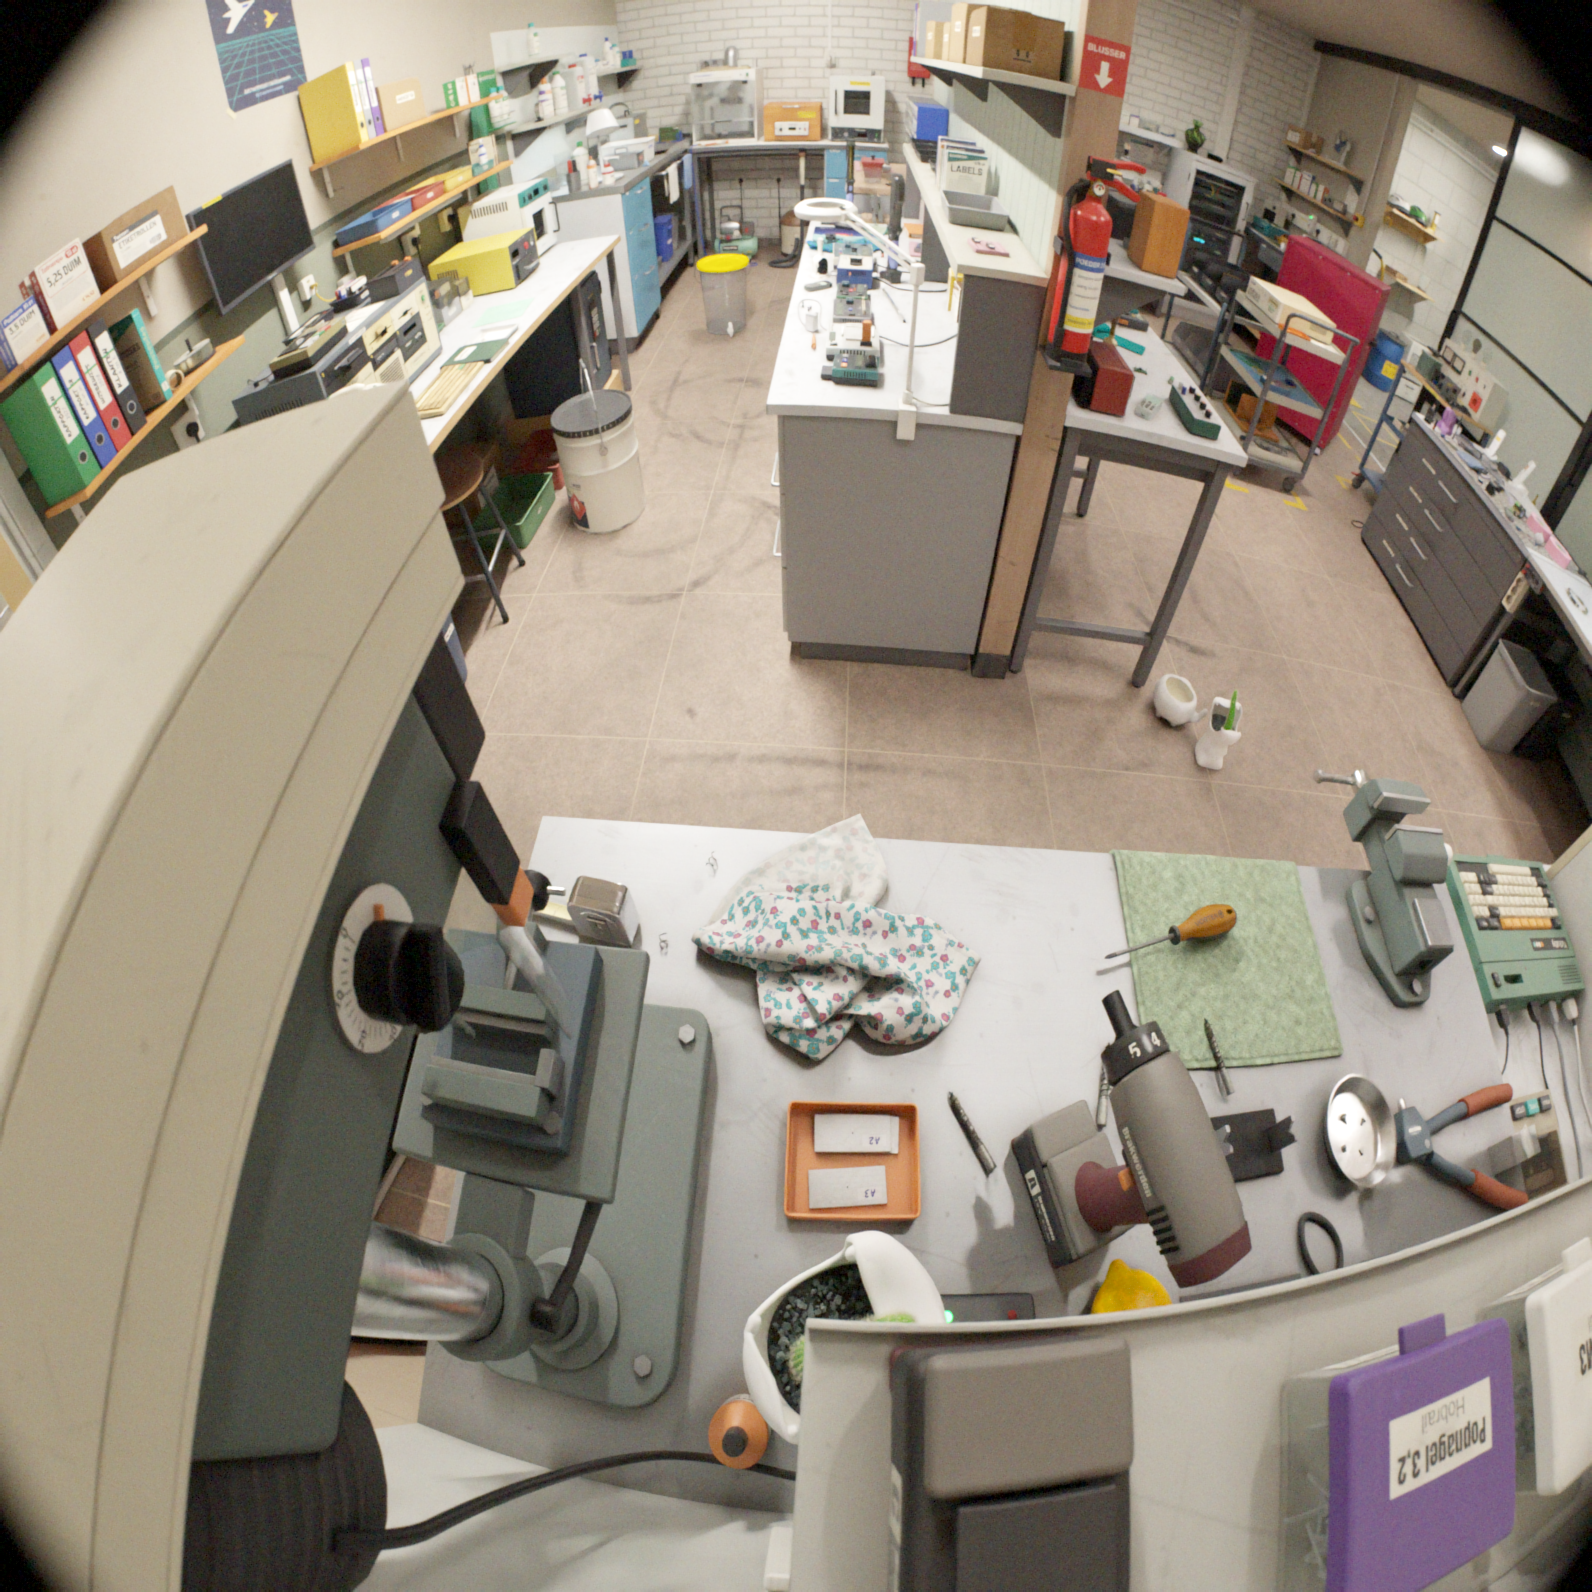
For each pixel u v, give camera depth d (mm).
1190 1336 185
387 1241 231
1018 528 1679
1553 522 1844
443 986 189
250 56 954
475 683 2102
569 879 720
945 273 2028
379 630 154
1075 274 1096
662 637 2183
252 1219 127
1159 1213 354
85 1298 58
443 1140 370
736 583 2321
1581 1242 138
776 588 2303
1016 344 1320
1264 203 3669
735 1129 588
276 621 113
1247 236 3979
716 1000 651
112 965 74
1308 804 1835
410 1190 1304
